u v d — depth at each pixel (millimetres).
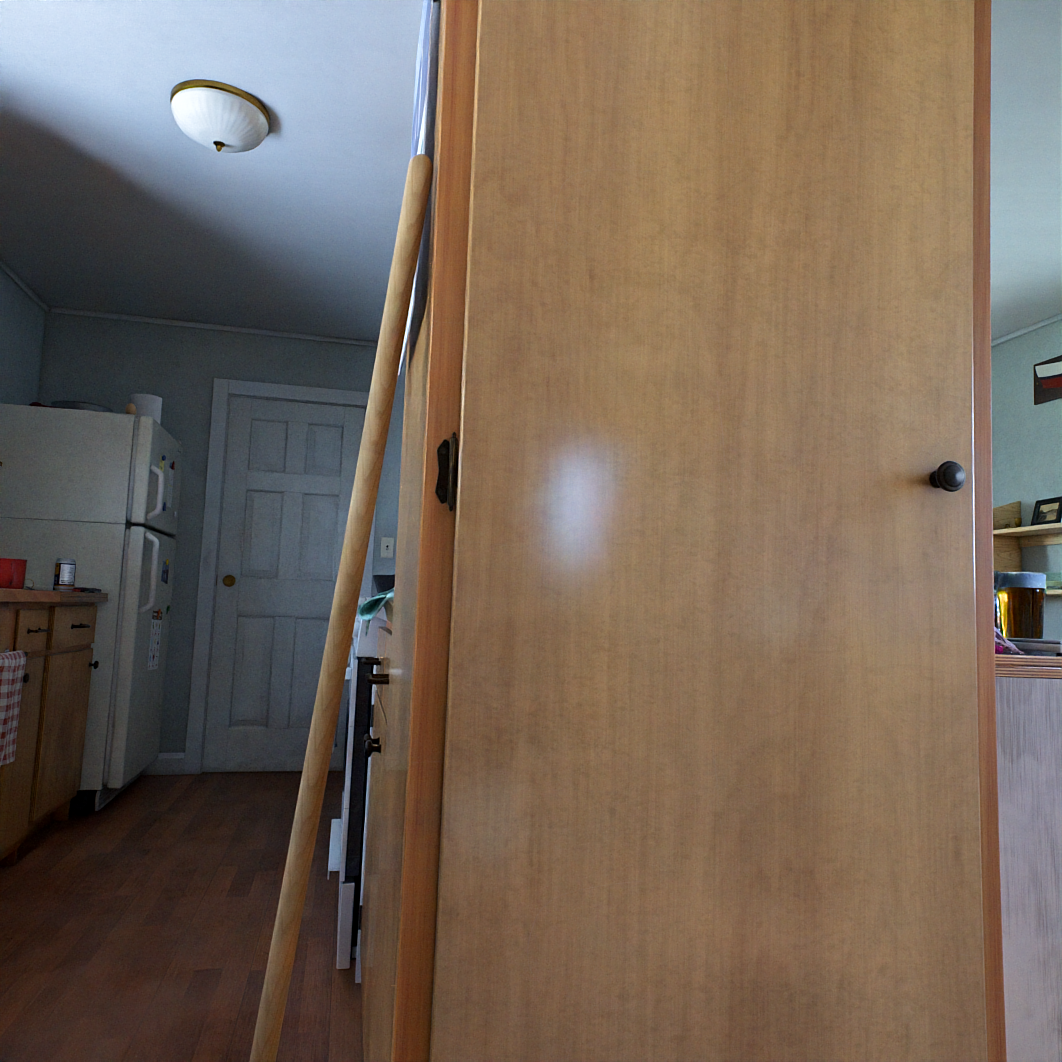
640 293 818
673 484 808
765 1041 781
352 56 2320
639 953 763
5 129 2772
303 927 2380
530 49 814
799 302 854
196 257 3715
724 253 840
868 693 833
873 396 863
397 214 3227
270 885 2719
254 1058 782
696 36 854
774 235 854
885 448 861
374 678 1431
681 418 816
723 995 776
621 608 786
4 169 3031
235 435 4587
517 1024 735
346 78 2416
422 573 761
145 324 4538
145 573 3706
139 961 2135
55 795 3140
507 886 743
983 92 937
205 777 4320
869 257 875
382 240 3461
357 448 4721
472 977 730
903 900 822
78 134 2777
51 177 3070
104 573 3585
